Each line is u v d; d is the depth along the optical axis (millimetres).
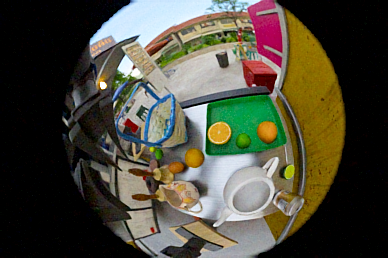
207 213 136
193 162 217
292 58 78
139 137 396
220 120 276
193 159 218
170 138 195
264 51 243
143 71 880
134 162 661
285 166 122
